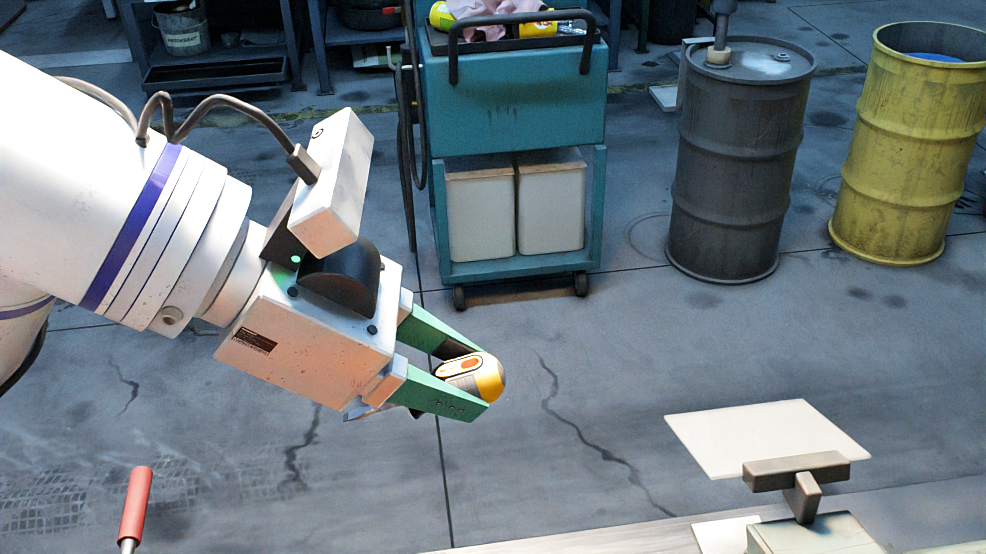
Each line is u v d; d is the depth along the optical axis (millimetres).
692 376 2306
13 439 2172
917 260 2708
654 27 4394
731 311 2539
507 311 2566
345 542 1884
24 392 2319
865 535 471
